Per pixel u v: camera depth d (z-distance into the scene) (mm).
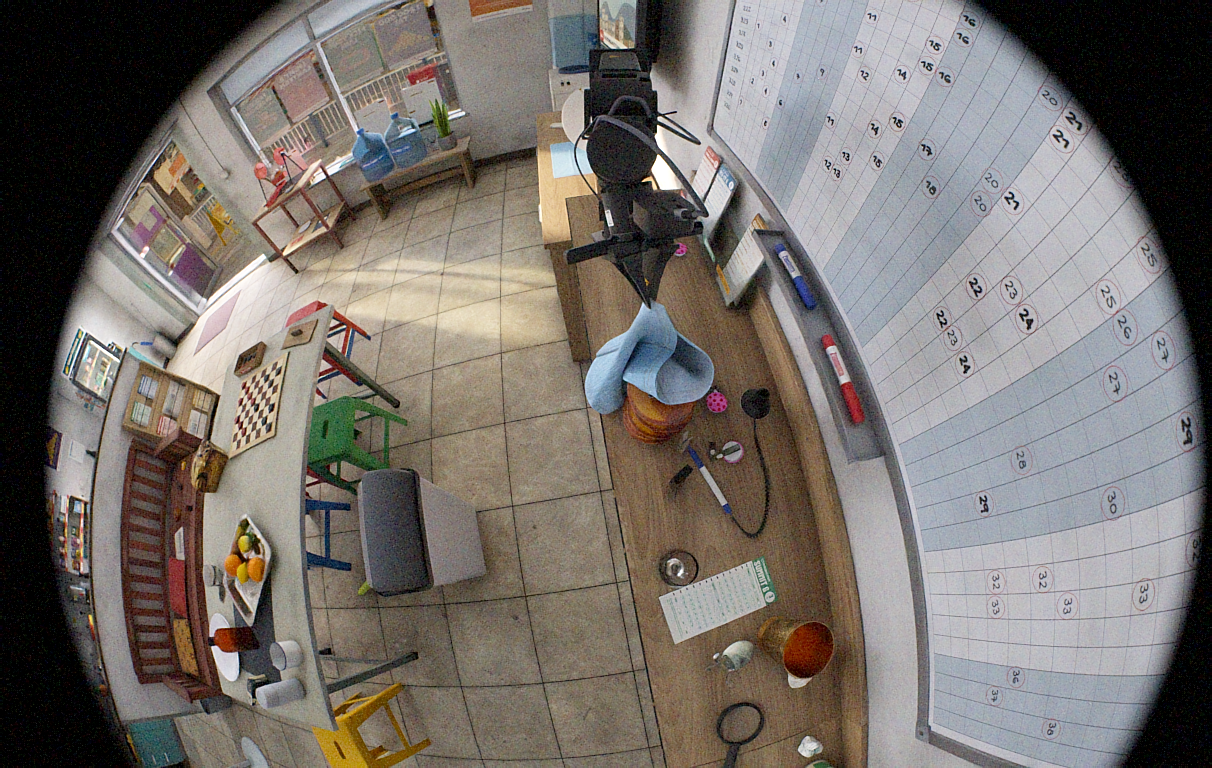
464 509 1404
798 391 574
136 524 716
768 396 592
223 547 746
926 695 287
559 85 1235
